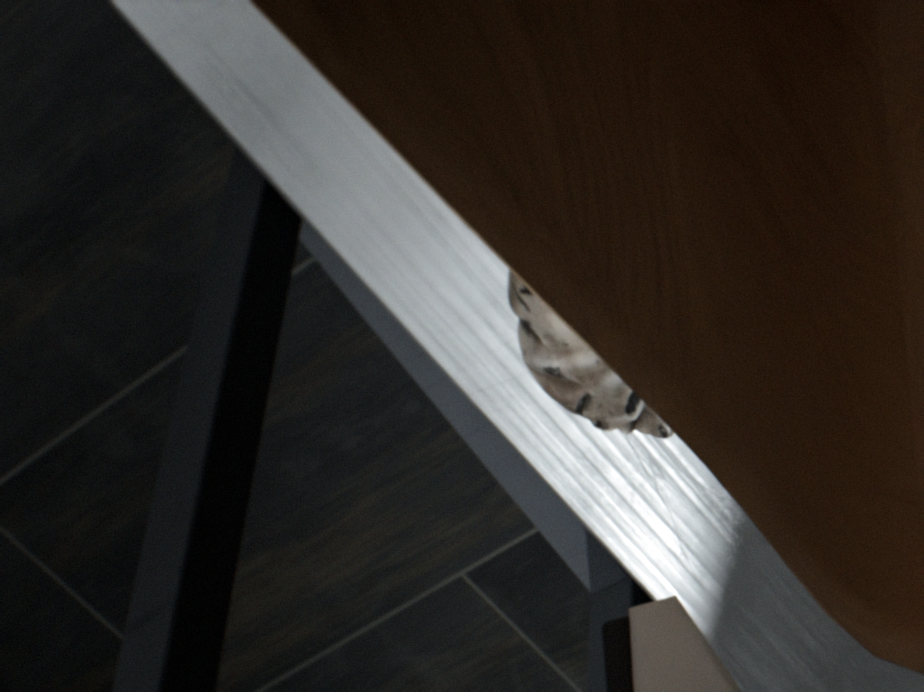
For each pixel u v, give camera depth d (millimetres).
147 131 1479
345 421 1668
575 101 128
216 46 327
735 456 128
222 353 1114
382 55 111
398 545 1760
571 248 120
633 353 121
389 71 111
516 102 122
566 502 395
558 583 1800
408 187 347
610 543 403
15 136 1472
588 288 120
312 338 1612
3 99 1451
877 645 136
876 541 142
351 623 1817
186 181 1510
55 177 1498
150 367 1619
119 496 1705
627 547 404
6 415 1640
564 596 1811
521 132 121
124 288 1568
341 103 336
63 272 1554
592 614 1495
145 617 1005
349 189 346
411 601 1804
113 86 1453
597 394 349
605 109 131
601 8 137
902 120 174
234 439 1091
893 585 140
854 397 150
